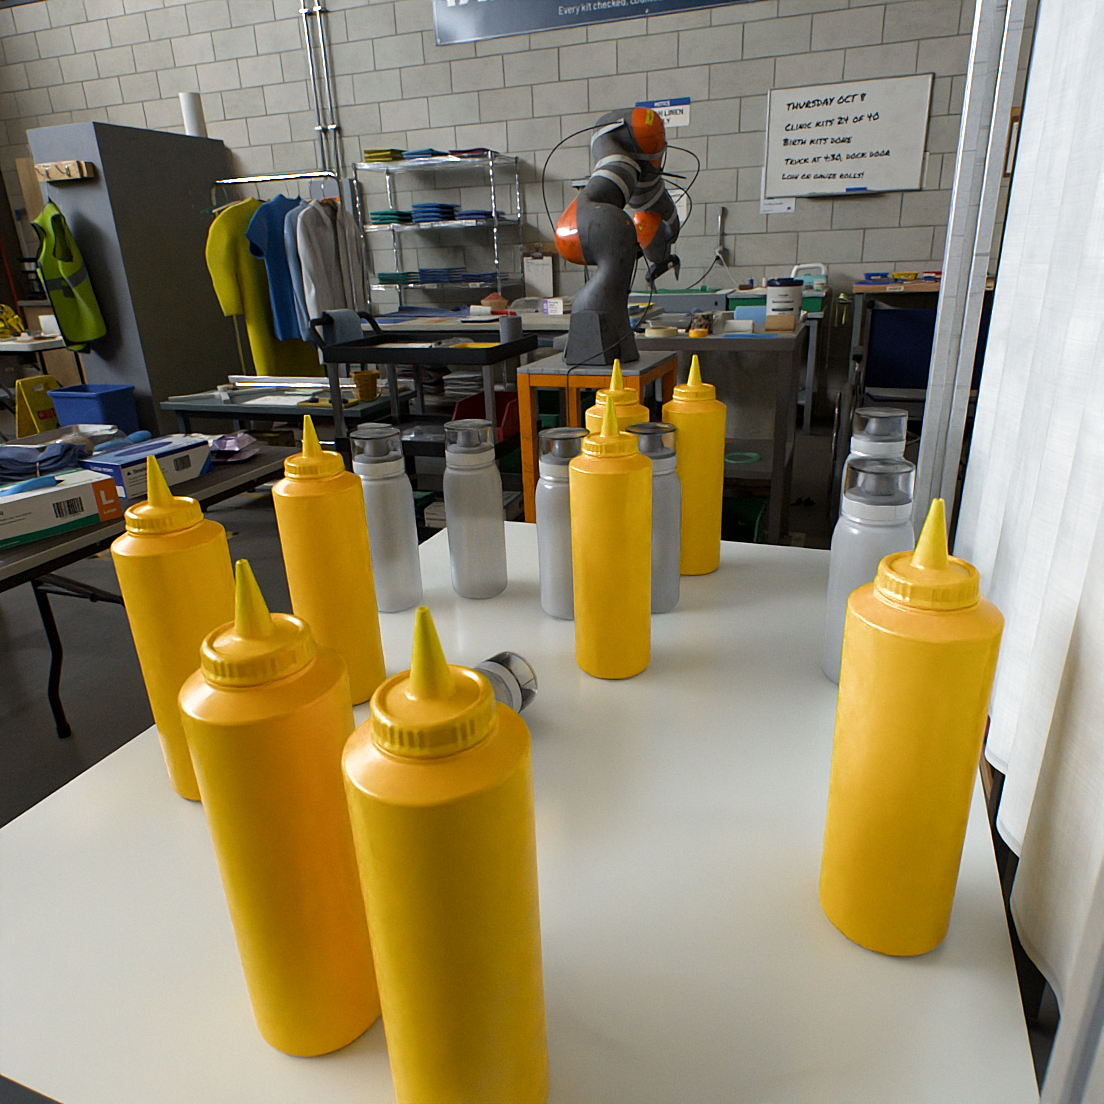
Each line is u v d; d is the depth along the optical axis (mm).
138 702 2265
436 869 284
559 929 468
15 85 6813
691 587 922
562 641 809
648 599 722
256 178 4147
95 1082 391
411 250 6076
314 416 3508
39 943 473
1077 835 392
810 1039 398
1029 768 490
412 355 2745
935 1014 408
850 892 439
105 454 1616
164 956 461
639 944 456
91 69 6501
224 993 436
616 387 888
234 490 1735
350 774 289
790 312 2939
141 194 4159
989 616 381
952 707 380
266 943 370
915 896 421
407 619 871
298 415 3536
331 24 5692
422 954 299
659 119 2425
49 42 6550
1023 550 592
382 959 314
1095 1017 197
